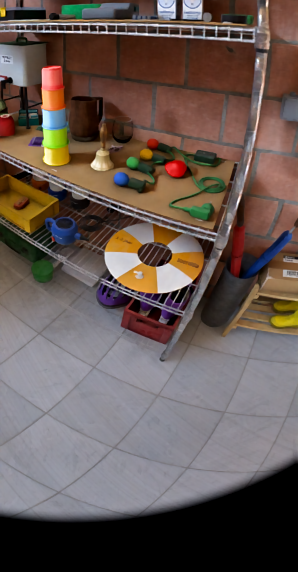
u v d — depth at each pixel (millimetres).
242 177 505
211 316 818
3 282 1203
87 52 1269
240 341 673
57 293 1149
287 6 729
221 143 942
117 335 869
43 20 811
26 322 949
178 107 1035
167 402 460
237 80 880
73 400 524
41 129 1263
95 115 1139
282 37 757
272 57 790
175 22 574
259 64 465
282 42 761
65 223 1046
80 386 598
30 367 691
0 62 1336
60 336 875
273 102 803
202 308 943
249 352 590
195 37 546
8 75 1311
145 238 1010
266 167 831
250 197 874
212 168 859
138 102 1144
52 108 917
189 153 987
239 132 892
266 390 337
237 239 743
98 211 1370
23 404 490
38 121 1325
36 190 1274
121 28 1144
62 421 414
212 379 517
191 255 871
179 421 344
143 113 1137
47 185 1426
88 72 1282
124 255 922
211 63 933
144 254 1219
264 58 459
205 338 757
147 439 284
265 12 443
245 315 732
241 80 870
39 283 1216
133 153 1022
